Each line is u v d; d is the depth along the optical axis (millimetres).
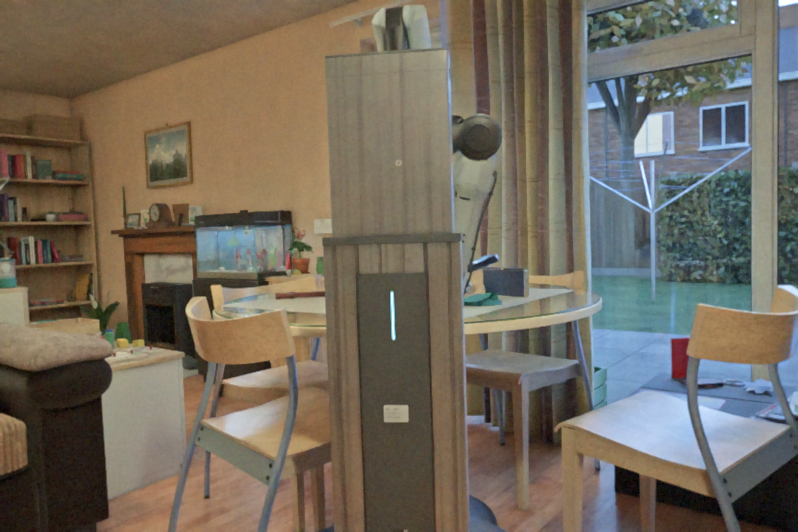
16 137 5036
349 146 1167
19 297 2694
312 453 1507
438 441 1166
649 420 1583
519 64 2752
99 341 1996
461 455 1162
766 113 2464
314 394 1910
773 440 1463
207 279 4023
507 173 2827
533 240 2739
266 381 2198
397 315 1158
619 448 1444
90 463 2008
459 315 1146
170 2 3468
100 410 2032
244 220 3751
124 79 5090
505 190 2832
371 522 1190
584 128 2628
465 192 1329
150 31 3940
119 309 5412
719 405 2176
